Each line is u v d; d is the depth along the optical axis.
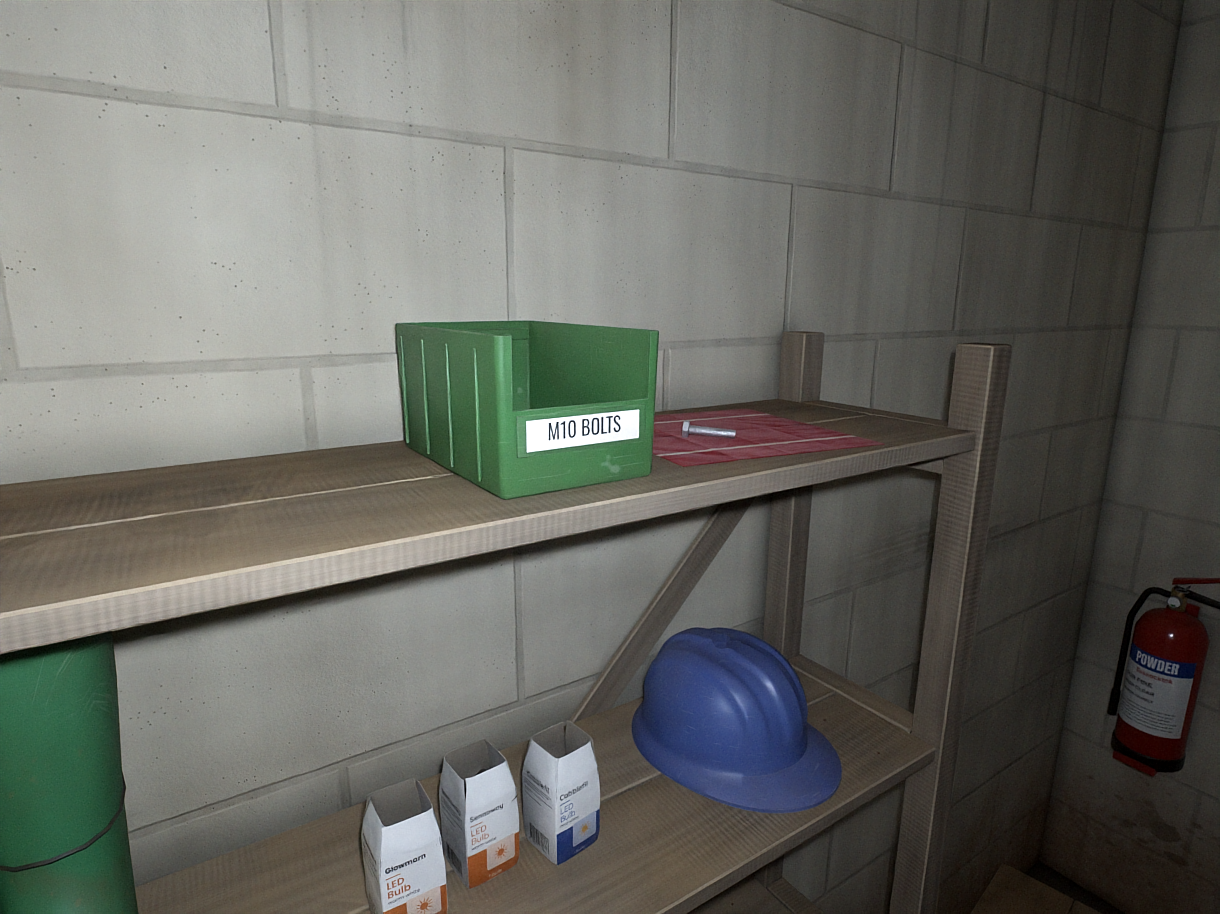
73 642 0.494
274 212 0.664
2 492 0.553
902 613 1.421
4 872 0.502
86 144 0.577
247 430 0.687
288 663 0.752
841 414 0.937
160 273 0.623
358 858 0.733
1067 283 1.545
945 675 0.901
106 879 0.537
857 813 1.475
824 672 1.103
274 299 0.678
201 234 0.635
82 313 0.597
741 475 0.621
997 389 0.825
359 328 0.728
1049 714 1.958
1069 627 1.918
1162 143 1.677
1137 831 1.901
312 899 0.682
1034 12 1.285
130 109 0.589
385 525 0.482
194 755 0.716
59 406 0.601
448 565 0.836
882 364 1.229
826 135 1.048
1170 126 1.660
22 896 0.503
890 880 1.617
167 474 0.611
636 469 0.603
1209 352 1.652
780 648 1.141
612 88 0.836
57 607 0.357
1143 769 1.710
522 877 0.712
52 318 0.587
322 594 0.759
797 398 1.049
